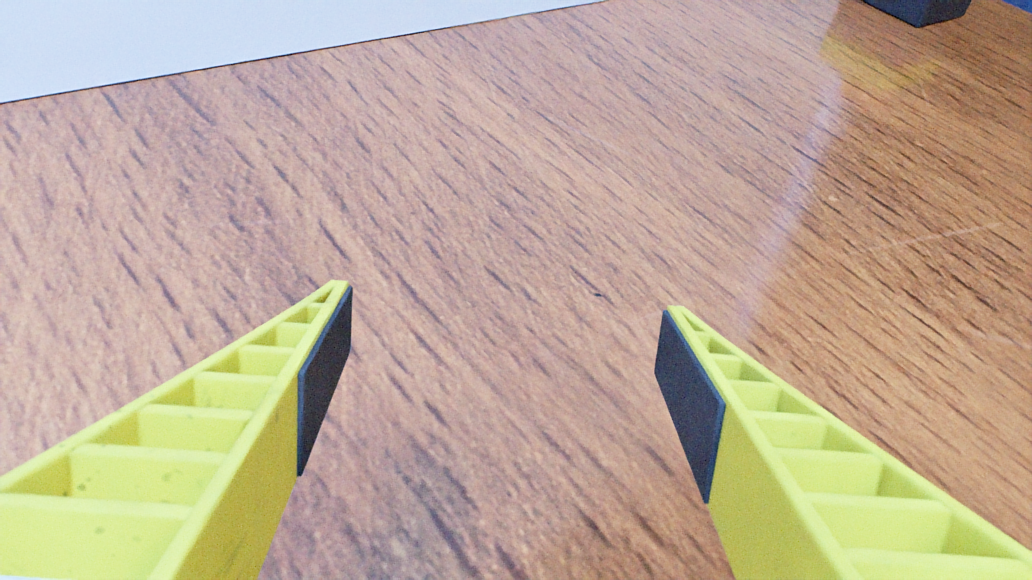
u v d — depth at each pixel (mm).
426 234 369
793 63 564
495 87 477
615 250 381
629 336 340
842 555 107
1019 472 317
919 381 346
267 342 168
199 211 358
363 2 478
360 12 480
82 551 105
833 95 536
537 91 481
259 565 133
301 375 151
